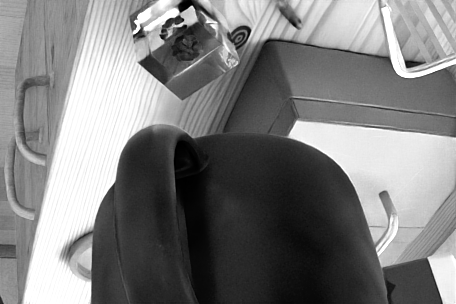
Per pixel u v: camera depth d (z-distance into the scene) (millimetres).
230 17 505
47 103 833
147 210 126
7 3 1305
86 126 558
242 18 508
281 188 166
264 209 161
